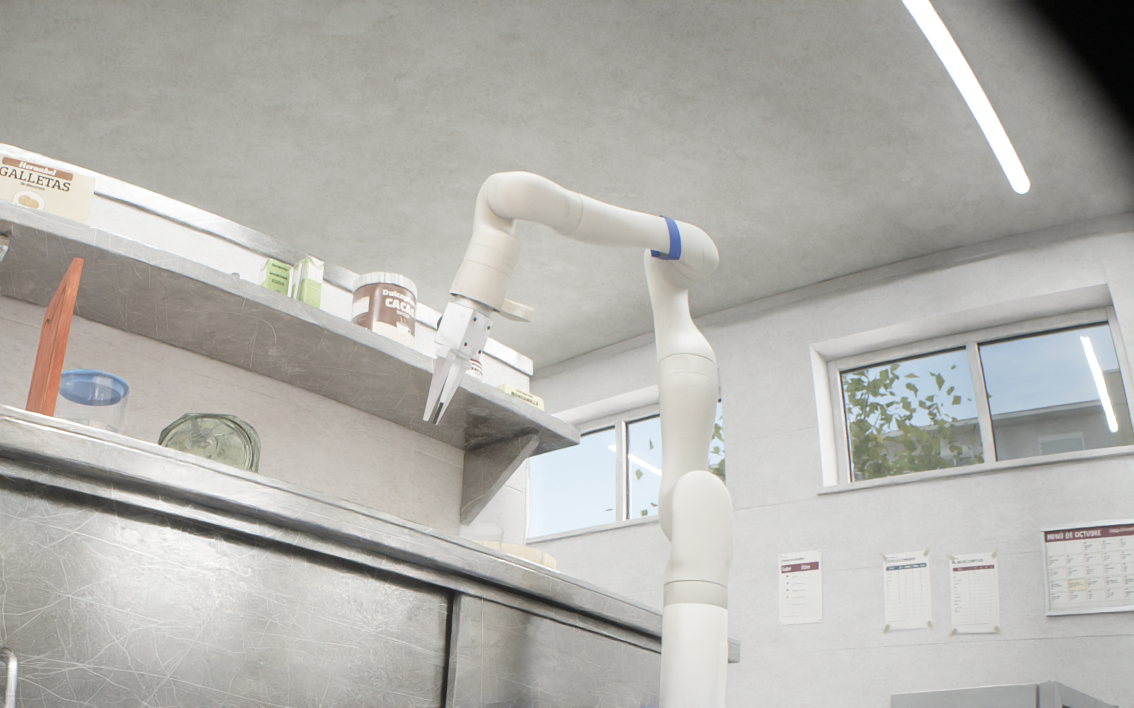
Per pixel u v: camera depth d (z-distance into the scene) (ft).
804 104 7.309
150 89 9.223
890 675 9.725
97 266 4.348
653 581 13.188
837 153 7.906
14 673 2.817
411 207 11.278
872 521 10.065
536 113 8.829
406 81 8.674
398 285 5.347
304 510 3.316
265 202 11.575
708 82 7.511
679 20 6.707
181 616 3.273
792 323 11.149
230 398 5.467
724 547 3.731
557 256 11.863
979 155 6.814
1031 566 8.046
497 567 3.824
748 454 11.829
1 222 3.929
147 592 3.206
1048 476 7.808
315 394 5.795
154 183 11.276
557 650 4.200
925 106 6.497
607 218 3.721
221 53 8.505
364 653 3.689
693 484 3.754
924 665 9.310
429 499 6.278
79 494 3.077
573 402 14.863
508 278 3.783
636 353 13.717
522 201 3.556
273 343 5.105
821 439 10.823
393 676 3.765
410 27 7.750
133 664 3.176
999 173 6.925
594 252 11.552
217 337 5.092
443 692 3.906
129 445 2.962
